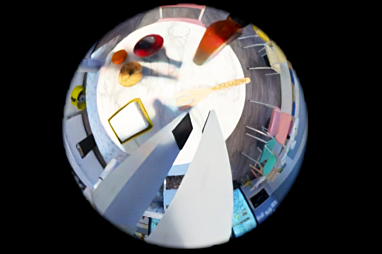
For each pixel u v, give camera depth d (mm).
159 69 211
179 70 219
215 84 242
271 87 951
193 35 169
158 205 547
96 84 282
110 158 482
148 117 251
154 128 275
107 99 216
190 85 238
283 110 994
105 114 234
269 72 833
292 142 548
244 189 1742
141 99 238
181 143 67
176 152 64
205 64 216
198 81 236
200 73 227
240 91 254
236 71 226
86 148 657
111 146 446
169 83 231
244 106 1053
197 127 287
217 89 238
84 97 553
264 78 890
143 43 116
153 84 226
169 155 56
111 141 433
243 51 726
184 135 72
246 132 1217
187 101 255
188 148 313
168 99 247
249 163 1572
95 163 991
